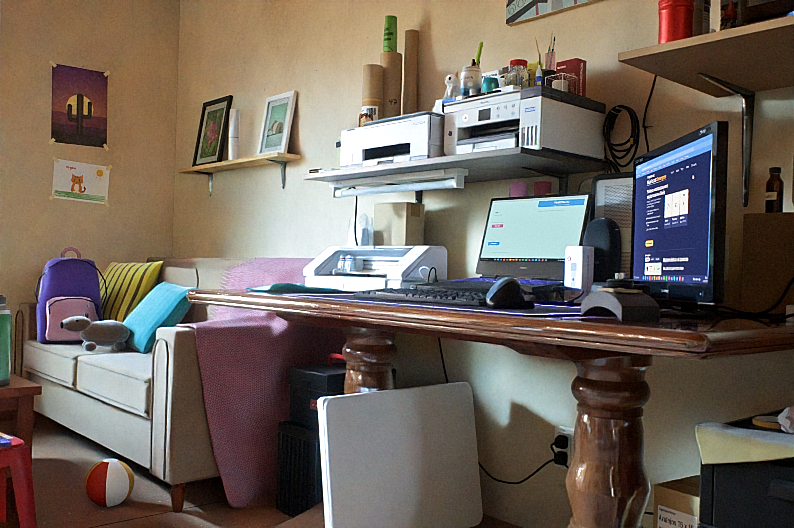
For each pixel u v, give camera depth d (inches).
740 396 78.50
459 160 86.04
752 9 63.61
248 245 152.43
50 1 159.15
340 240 129.84
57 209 160.81
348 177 105.39
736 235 79.22
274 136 143.07
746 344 49.91
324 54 134.58
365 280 97.57
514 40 102.17
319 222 134.49
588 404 68.27
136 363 115.23
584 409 68.71
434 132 92.82
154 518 98.33
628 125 88.98
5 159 153.95
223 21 162.29
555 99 83.42
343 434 86.41
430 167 92.60
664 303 76.62
